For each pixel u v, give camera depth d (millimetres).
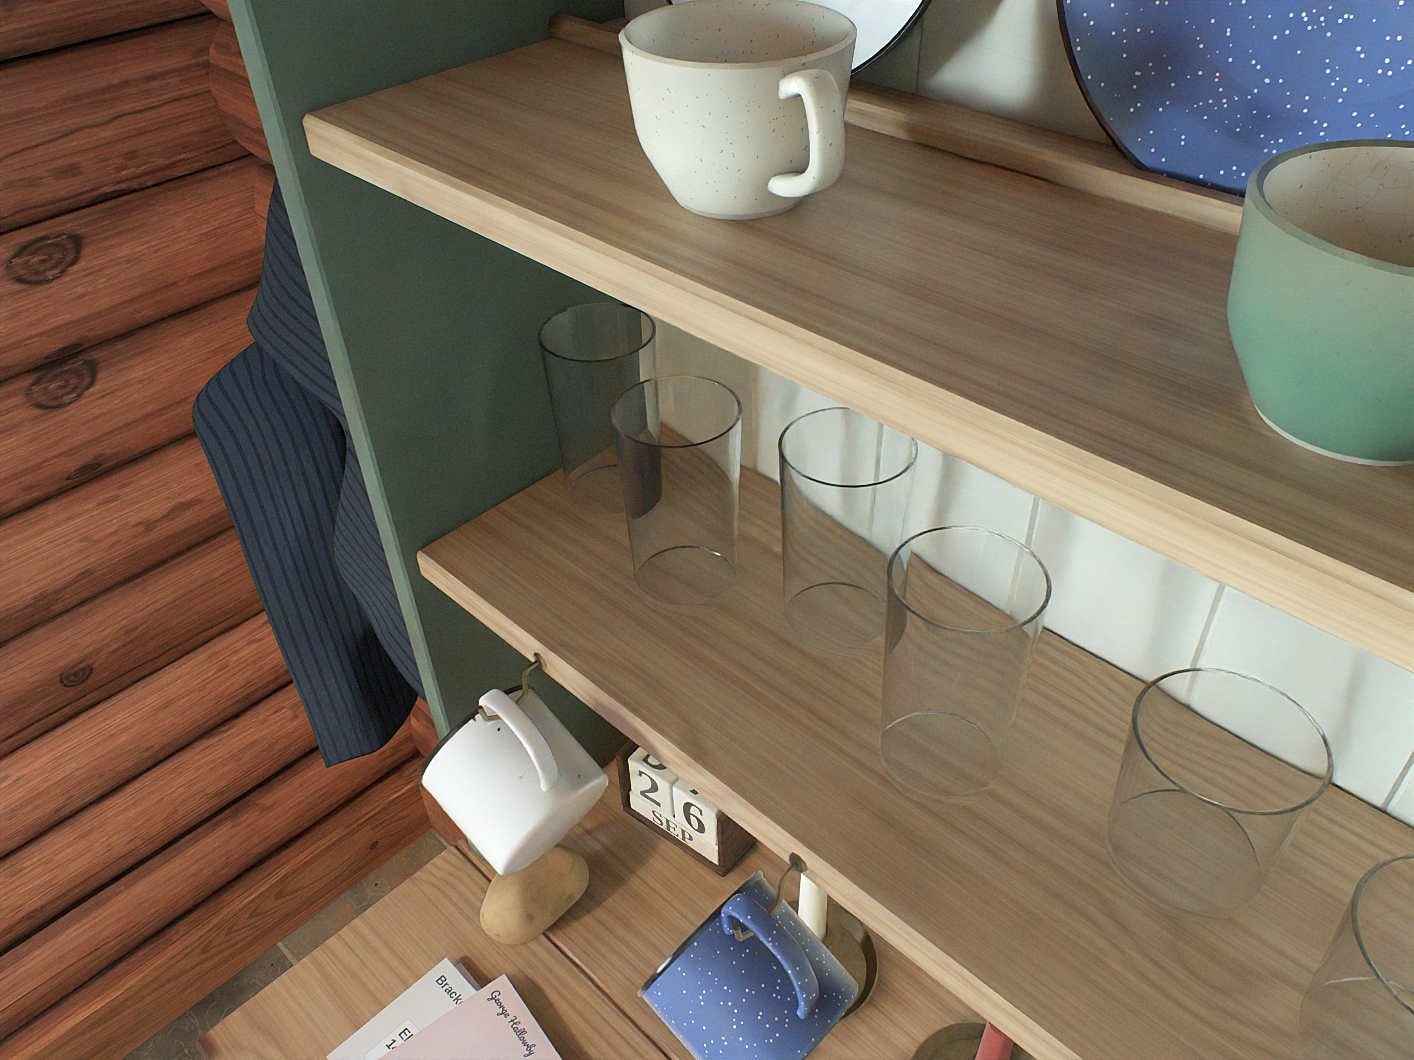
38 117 1095
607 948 866
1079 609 623
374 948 872
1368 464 299
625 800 951
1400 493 290
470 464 721
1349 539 276
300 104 537
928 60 524
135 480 1347
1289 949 490
